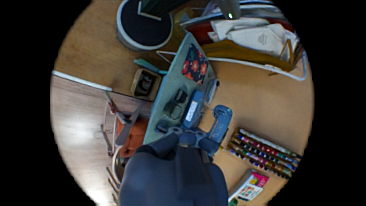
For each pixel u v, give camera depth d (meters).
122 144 0.233
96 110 0.605
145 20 0.485
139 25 0.475
